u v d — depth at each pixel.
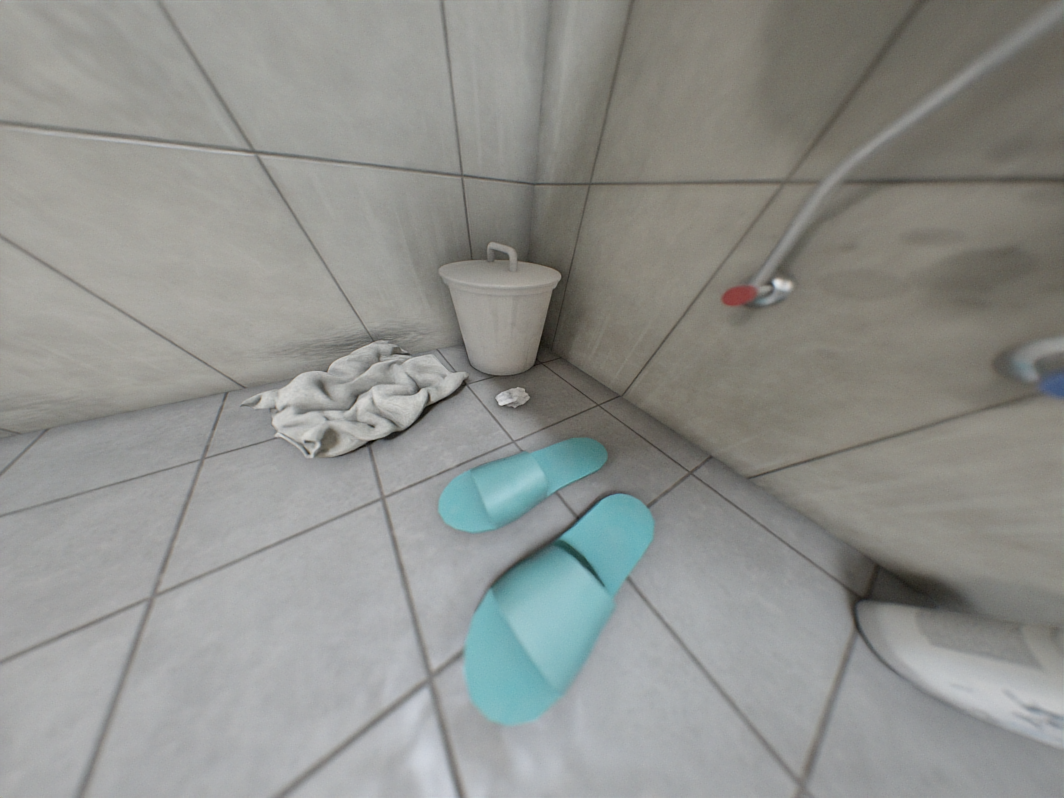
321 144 0.280
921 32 0.141
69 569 0.230
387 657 0.198
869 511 0.258
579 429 0.412
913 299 0.181
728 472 0.360
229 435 0.362
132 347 0.332
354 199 0.328
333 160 0.294
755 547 0.280
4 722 0.165
